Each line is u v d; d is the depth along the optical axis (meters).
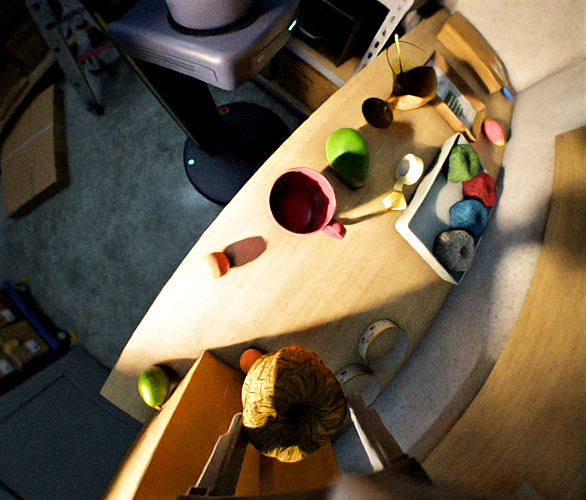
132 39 0.188
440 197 0.361
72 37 0.614
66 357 0.665
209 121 0.653
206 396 0.191
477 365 0.227
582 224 0.173
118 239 0.912
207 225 1.036
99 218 0.883
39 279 0.744
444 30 0.370
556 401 0.100
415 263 0.347
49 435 0.306
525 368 0.156
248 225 0.284
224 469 0.062
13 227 0.685
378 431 0.080
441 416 0.212
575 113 0.246
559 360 0.125
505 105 0.469
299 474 0.159
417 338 0.348
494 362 0.207
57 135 0.741
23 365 0.429
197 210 1.026
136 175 0.944
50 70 0.724
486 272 0.322
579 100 0.239
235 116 0.838
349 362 0.314
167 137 0.987
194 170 0.795
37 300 0.728
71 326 0.796
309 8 0.488
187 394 0.170
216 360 0.257
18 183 0.634
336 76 0.673
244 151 0.846
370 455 0.072
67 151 0.816
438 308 0.361
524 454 0.089
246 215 0.283
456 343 0.285
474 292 0.320
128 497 0.053
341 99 0.322
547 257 0.211
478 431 0.149
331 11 0.463
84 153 0.852
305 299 0.300
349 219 0.319
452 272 0.347
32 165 0.667
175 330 0.254
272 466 0.156
